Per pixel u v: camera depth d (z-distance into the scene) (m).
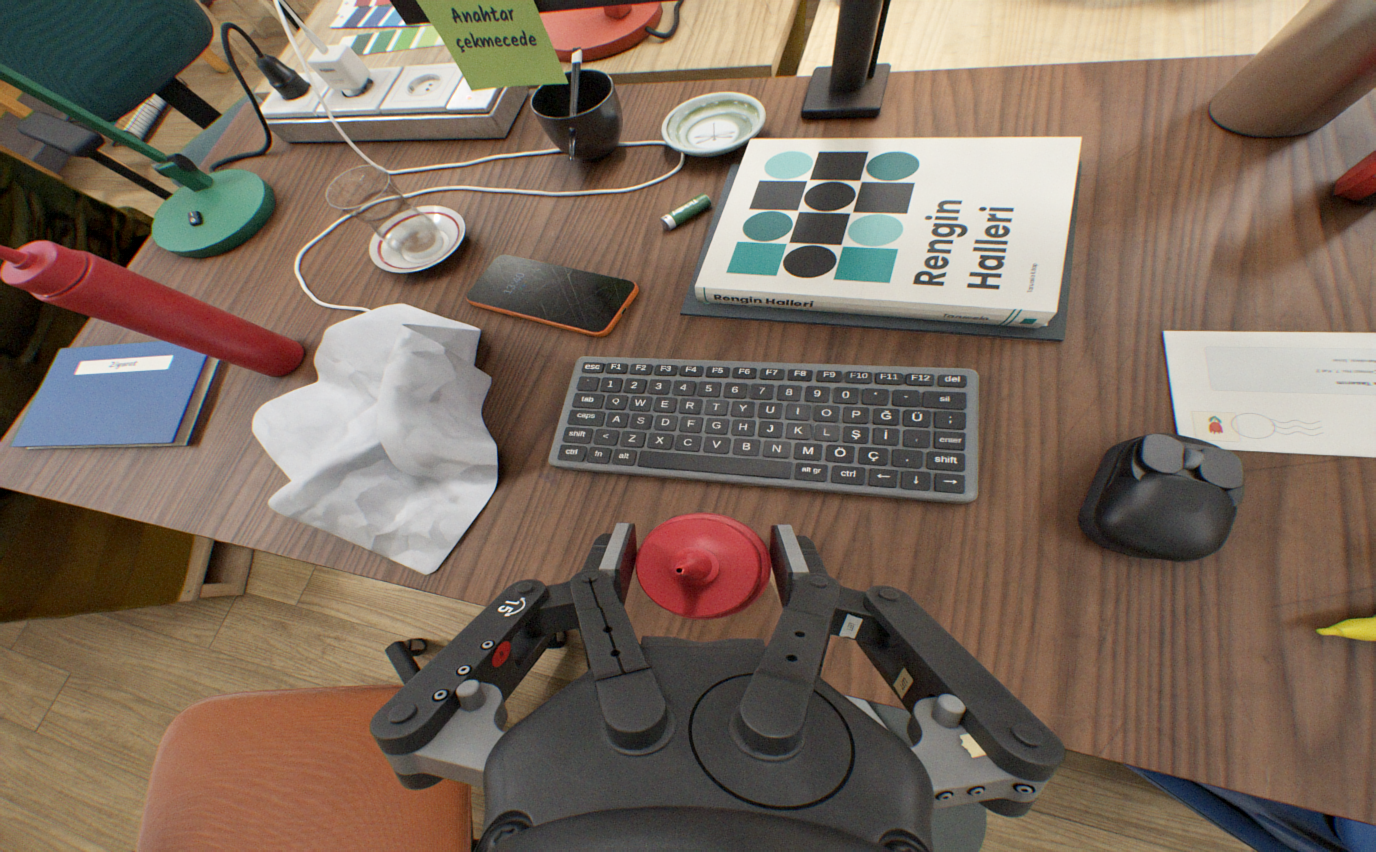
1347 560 0.269
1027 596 0.292
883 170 0.379
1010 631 0.288
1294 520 0.279
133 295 0.342
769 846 0.056
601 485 0.367
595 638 0.114
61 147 0.854
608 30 0.516
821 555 0.321
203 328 0.385
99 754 1.167
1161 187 0.361
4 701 1.267
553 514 0.367
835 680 0.296
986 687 0.103
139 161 2.011
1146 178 0.366
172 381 0.472
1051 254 0.330
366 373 0.410
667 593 0.167
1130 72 0.399
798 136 0.443
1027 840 0.802
